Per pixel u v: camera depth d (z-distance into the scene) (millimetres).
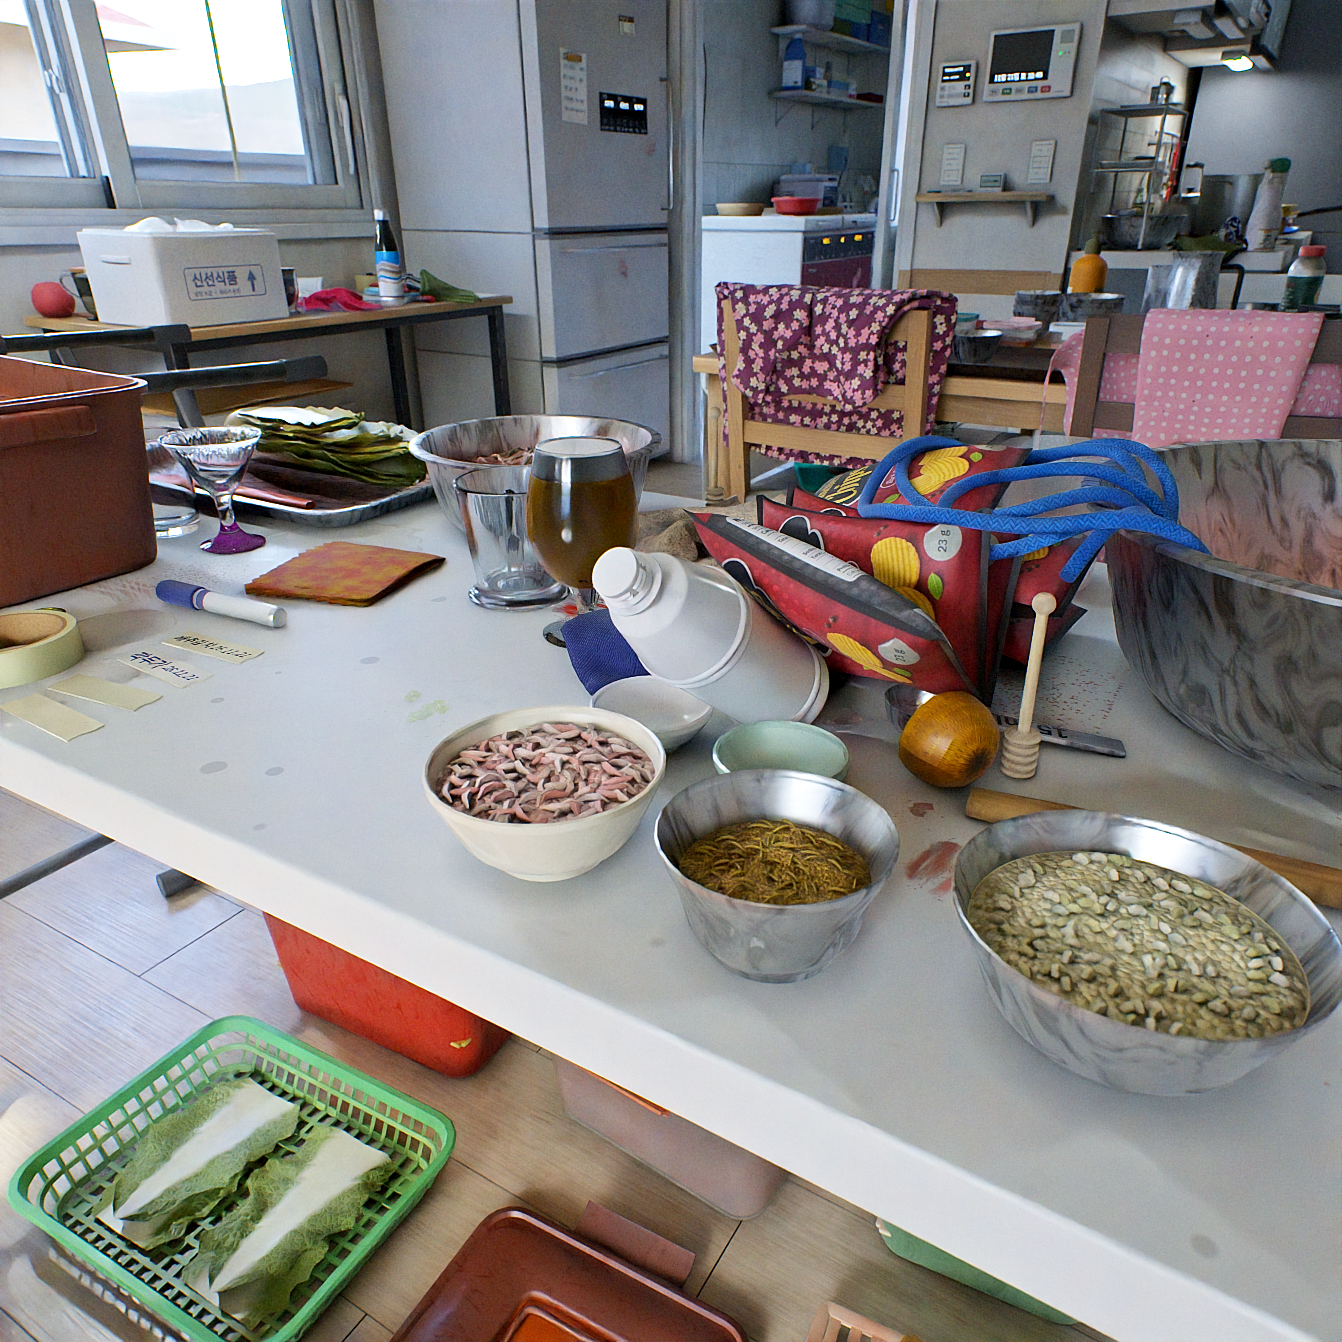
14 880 1216
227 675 715
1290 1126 370
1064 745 621
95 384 914
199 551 964
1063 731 618
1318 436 1607
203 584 882
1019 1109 375
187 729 642
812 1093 381
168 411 2736
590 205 3567
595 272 3670
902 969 441
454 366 3837
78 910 1650
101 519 867
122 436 861
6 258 2705
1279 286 2375
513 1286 1059
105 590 868
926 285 2761
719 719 653
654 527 943
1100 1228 333
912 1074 389
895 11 3445
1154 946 390
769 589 549
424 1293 1076
